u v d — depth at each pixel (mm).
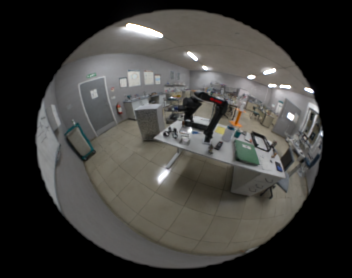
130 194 919
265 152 666
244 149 678
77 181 443
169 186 1099
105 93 1806
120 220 495
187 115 589
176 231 527
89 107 1501
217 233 435
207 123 965
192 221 653
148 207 800
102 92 1688
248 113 4669
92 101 1514
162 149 1743
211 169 1341
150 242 298
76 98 942
